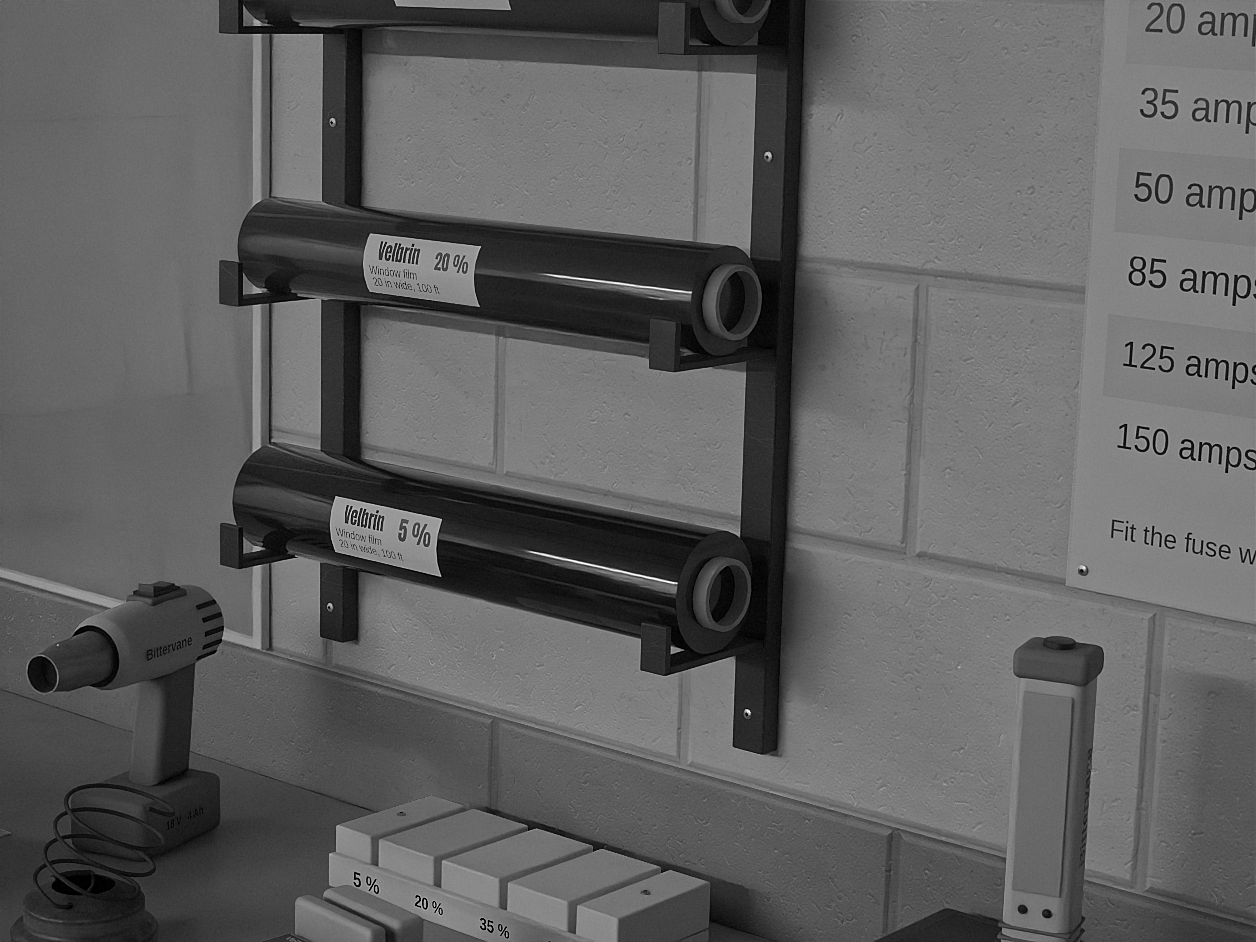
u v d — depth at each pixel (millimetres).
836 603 1880
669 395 1959
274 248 2056
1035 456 1753
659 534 1853
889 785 1870
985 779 1814
